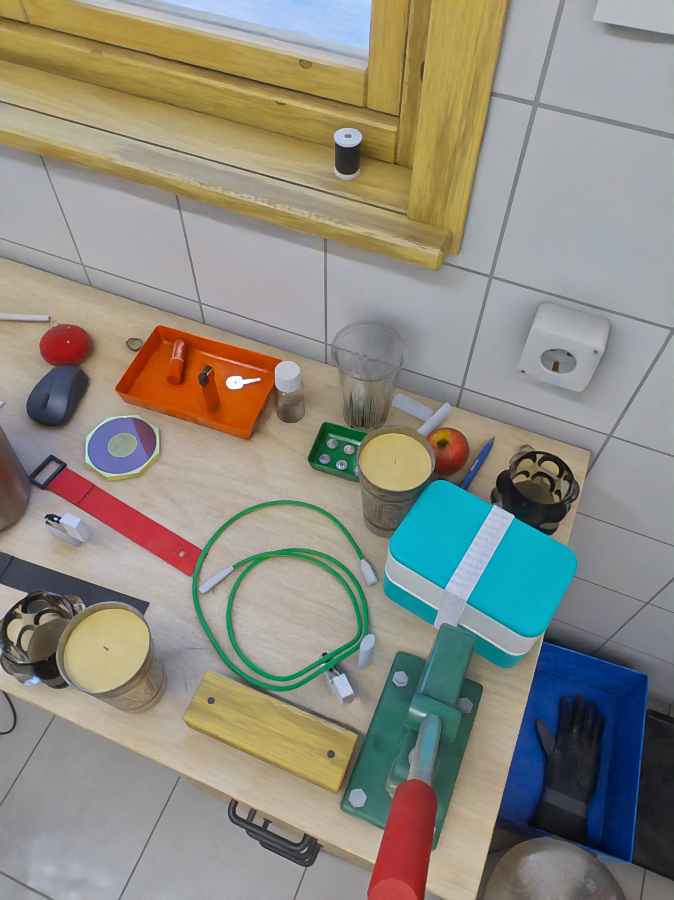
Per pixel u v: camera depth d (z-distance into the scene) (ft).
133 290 3.490
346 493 2.959
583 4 1.760
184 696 2.503
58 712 2.468
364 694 2.516
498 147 2.147
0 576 2.720
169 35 2.620
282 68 2.548
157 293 3.431
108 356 3.341
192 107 2.778
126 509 2.893
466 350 2.908
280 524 2.876
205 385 2.988
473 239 2.453
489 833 2.286
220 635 2.624
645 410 2.783
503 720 2.476
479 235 2.430
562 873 3.381
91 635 2.194
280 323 3.244
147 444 3.046
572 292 2.468
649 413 2.788
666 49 1.767
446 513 2.478
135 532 2.838
